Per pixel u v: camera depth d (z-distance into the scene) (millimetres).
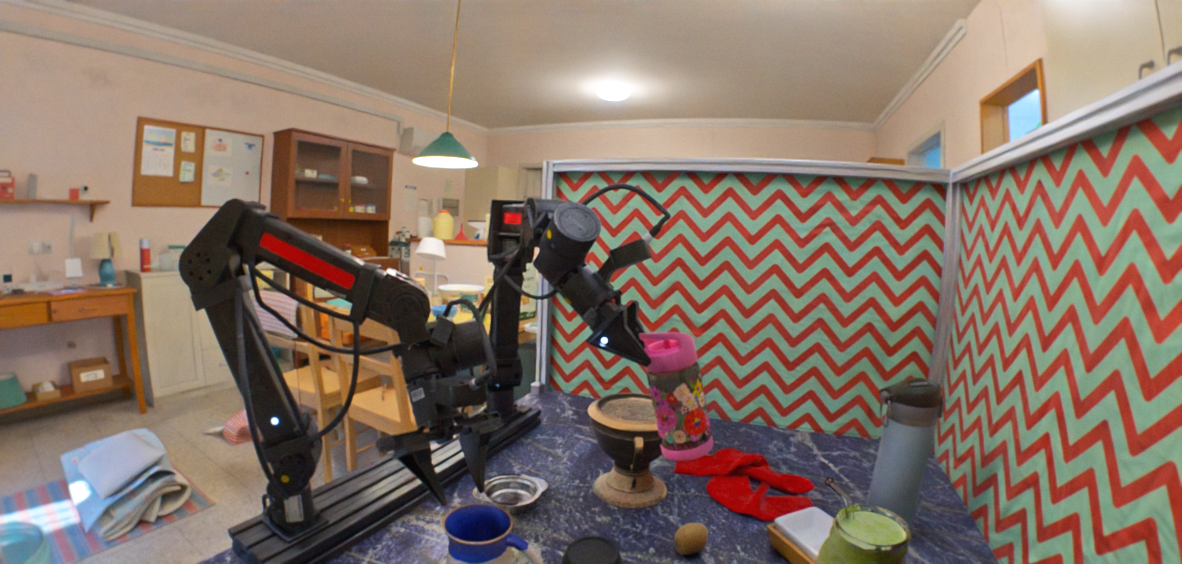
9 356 1491
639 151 5472
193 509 1383
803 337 1016
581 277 593
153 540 1139
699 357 1119
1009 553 447
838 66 3085
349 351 550
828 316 990
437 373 549
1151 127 262
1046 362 464
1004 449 541
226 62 2748
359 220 4285
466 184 5863
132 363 2009
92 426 1740
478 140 6064
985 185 705
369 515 570
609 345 575
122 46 1948
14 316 1314
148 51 2129
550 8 2614
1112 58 635
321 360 3645
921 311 902
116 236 2015
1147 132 268
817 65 3137
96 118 1917
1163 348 247
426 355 542
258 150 3152
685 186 1105
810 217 993
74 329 1900
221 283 437
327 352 2587
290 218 3529
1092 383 355
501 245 856
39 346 1675
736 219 1062
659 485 765
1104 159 347
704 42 3000
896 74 3012
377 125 4371
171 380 2283
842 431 986
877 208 929
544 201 640
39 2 1370
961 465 689
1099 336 353
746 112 4684
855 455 877
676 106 4707
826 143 4671
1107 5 611
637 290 1172
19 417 1518
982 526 549
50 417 1666
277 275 3223
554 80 4052
